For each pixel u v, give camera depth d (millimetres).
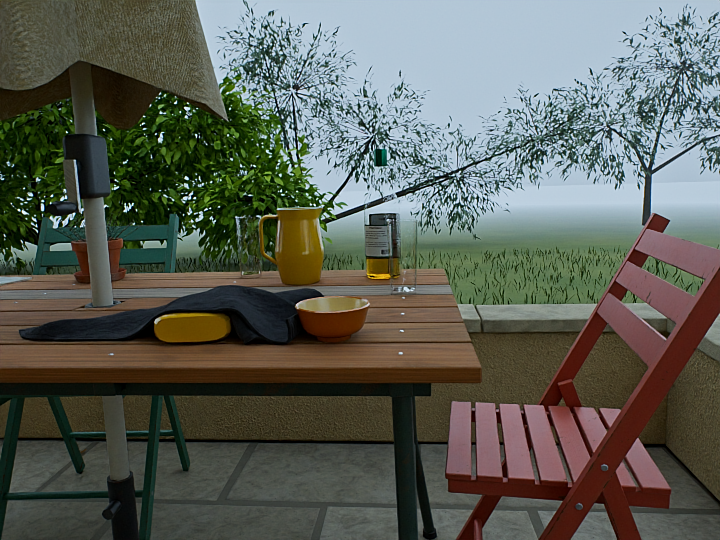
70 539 1596
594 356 2007
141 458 2060
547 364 2026
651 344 929
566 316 2005
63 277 1513
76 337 874
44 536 1613
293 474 1912
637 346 977
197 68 982
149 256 1785
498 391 2055
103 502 1780
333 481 1860
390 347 791
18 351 825
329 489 1813
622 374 2009
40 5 836
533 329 1991
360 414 2112
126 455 1195
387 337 841
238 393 788
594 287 4753
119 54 937
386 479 1865
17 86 803
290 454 2056
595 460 914
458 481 1017
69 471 1980
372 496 1767
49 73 846
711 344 1662
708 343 1679
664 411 2016
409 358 740
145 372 736
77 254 1412
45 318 1034
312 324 805
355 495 1775
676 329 869
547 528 958
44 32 841
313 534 1588
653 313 2012
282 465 1976
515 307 2166
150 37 948
